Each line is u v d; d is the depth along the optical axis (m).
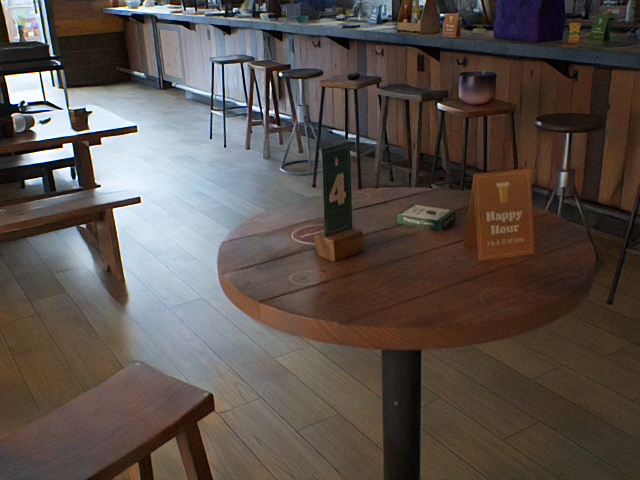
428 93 4.357
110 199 3.650
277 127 6.058
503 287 1.095
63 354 3.098
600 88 3.970
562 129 3.385
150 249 4.221
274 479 2.288
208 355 3.037
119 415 1.352
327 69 6.233
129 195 3.701
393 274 1.157
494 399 2.648
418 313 1.027
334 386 2.774
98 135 3.787
